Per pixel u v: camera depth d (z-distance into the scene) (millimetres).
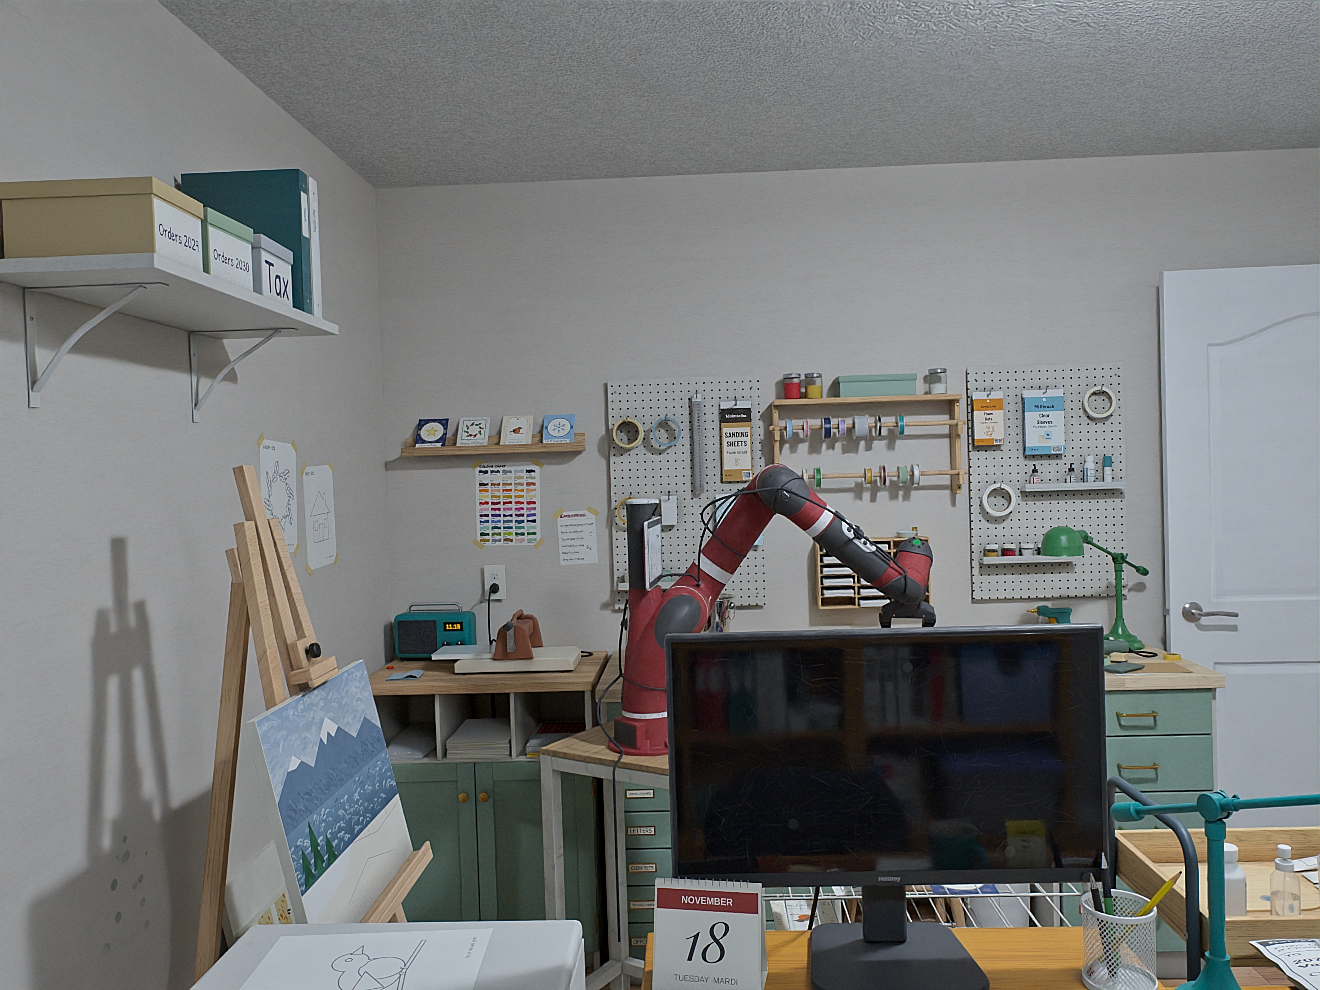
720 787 1267
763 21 2221
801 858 1265
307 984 1211
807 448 3372
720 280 3370
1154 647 3148
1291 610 3166
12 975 1529
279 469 2556
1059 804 1251
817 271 3357
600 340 3390
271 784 1577
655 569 2502
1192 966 1428
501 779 2935
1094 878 1252
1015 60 2484
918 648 1253
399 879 1888
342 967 1250
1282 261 3299
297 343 2700
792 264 3360
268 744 1599
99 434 1794
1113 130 3044
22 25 1620
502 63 2403
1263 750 3185
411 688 2935
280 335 2217
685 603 2466
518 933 1329
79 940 1693
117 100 1884
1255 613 3174
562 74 2481
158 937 1935
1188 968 1433
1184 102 2820
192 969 2057
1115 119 2945
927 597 3311
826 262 3355
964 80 2604
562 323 3393
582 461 3402
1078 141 3140
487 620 3427
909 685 1255
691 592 2520
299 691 1799
